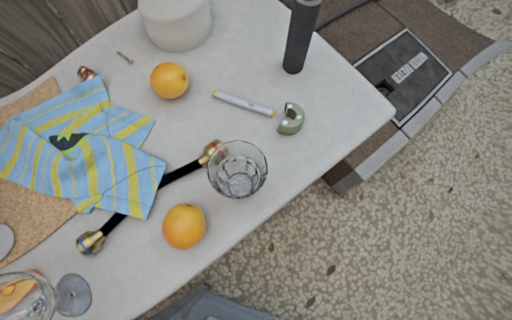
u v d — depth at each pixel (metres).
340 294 1.086
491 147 1.286
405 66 1.081
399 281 1.095
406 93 1.040
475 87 1.403
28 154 0.472
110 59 0.555
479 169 1.248
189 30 0.513
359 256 1.133
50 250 0.434
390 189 1.221
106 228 0.426
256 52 0.558
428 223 1.170
